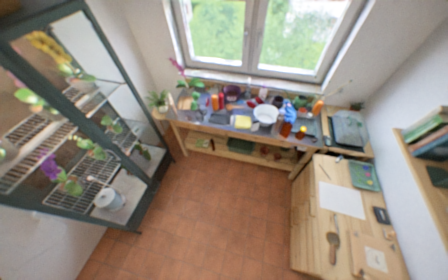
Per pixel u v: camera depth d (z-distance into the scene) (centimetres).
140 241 181.5
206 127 168.2
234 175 225.5
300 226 152.8
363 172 138.4
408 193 110.8
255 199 206.3
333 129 159.8
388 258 101.6
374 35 126.5
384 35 125.3
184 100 187.3
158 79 215.5
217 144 227.0
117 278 164.1
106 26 145.2
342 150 147.2
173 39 168.6
